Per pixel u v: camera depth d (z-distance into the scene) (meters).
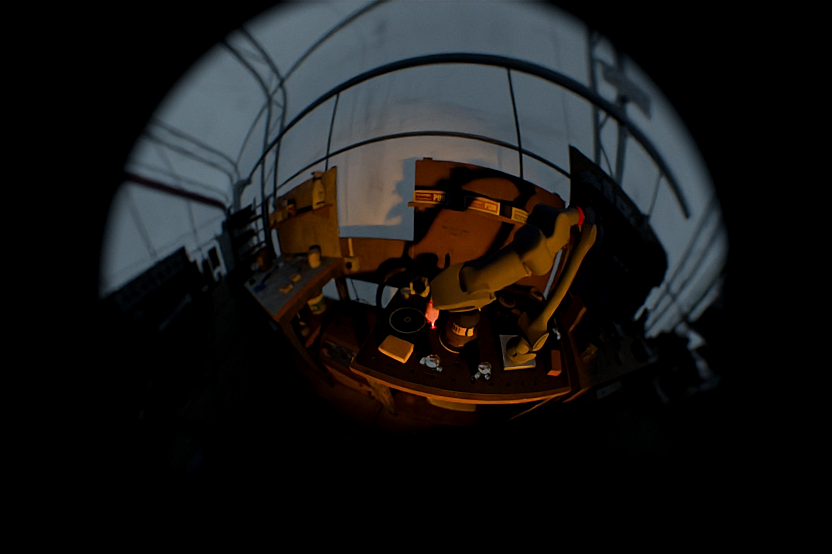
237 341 0.981
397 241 0.824
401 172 0.902
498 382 0.352
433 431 0.802
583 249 0.192
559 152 0.311
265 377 0.835
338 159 0.880
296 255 1.103
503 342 0.454
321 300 1.045
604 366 0.182
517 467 0.299
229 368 0.568
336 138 0.722
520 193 0.485
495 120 0.398
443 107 0.437
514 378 0.351
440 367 0.377
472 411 0.794
